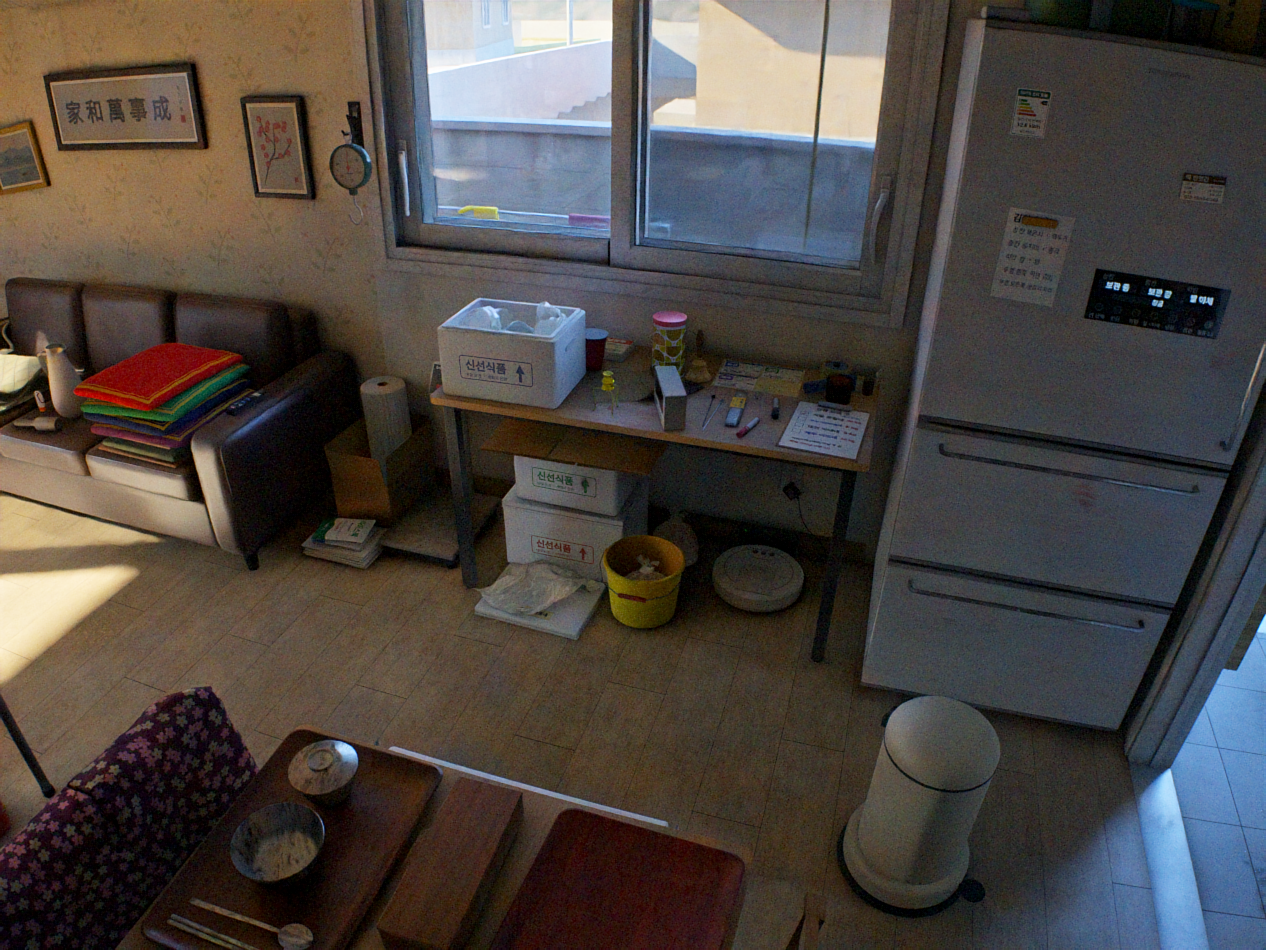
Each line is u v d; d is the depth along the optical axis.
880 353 2.679
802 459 2.253
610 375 2.371
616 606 2.745
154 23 2.811
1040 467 1.929
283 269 3.187
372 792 1.279
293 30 2.688
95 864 1.046
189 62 2.854
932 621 2.277
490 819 1.188
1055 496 1.997
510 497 2.913
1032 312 1.804
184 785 1.201
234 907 1.087
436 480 3.471
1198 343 1.721
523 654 2.628
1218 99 1.480
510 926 1.086
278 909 1.091
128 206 3.258
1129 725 2.315
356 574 2.954
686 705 2.456
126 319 3.196
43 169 3.274
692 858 1.193
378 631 2.698
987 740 1.726
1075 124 1.592
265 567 2.970
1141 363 1.782
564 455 2.652
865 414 2.459
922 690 2.403
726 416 2.432
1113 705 2.238
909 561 2.207
